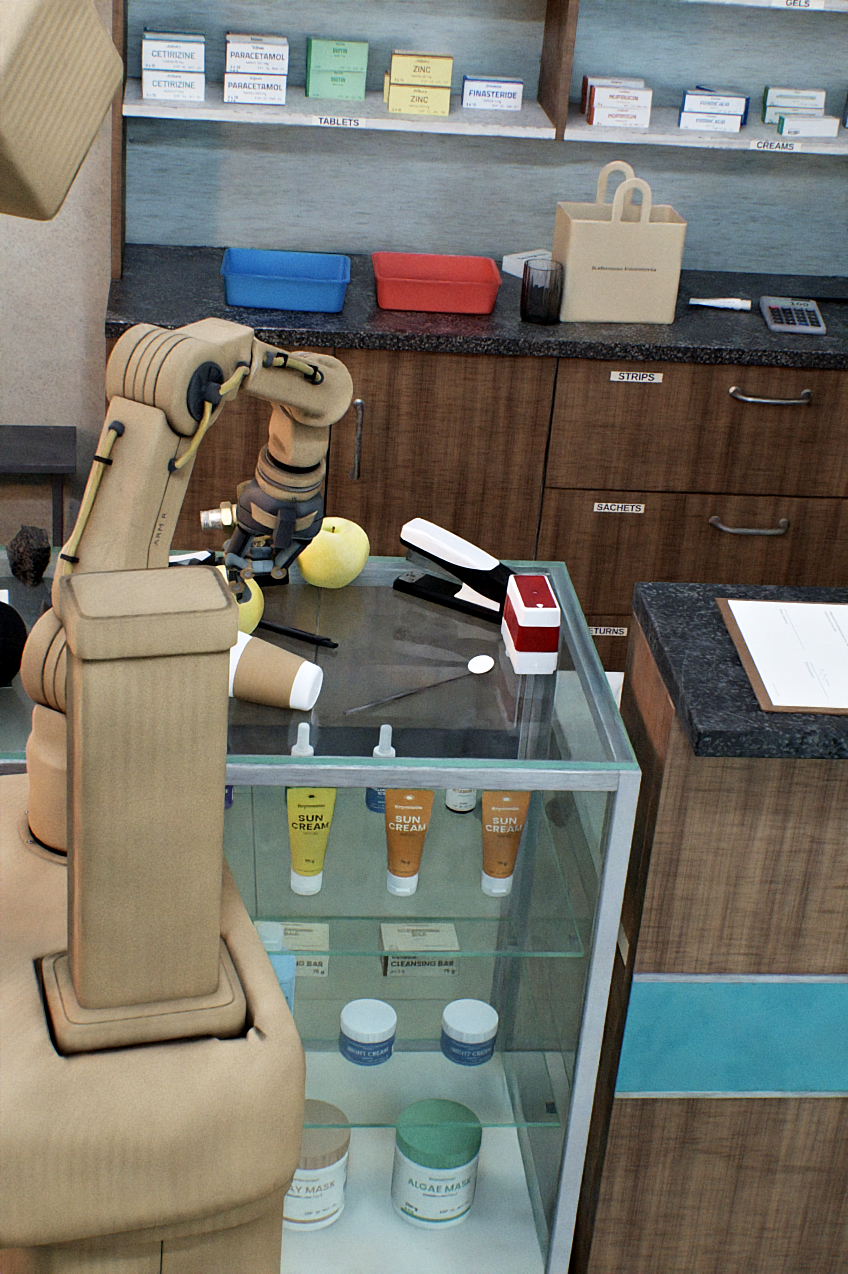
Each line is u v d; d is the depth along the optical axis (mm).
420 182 3678
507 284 3632
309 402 1688
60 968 1461
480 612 2137
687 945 1996
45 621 1554
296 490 1767
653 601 1998
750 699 1831
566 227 3420
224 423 3409
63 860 1589
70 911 1427
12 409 3824
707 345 3412
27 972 1464
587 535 3572
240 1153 1423
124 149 3500
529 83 3613
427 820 2061
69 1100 1370
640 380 3444
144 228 3668
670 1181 2138
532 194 3708
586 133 3446
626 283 3451
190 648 1305
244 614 2005
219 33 3522
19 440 3744
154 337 1522
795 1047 2064
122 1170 1392
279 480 1760
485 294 3437
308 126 3611
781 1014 2042
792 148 3492
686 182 3725
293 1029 1453
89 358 3792
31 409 3828
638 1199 2146
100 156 3620
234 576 1853
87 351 3785
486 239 3739
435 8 3537
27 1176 1370
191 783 1358
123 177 3483
